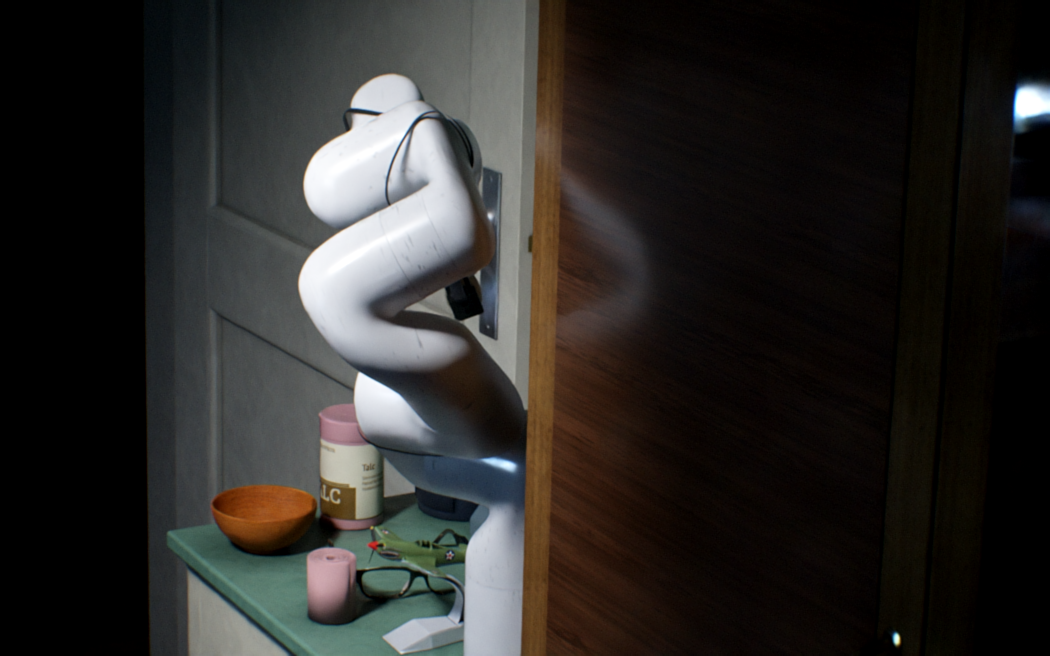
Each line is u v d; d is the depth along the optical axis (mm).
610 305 2247
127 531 5297
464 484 2577
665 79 2134
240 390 4103
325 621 2891
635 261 2205
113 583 5033
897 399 1920
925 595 1920
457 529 3184
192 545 3110
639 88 2169
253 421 4078
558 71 2285
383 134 2424
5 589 4988
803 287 2001
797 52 1974
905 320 1902
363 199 2429
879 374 1930
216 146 4053
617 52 2193
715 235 2097
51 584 5019
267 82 3900
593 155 2244
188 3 4054
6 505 5418
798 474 2034
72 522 5336
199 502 4242
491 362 2449
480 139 3378
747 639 2121
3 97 6974
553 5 2279
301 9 3782
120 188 6853
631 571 2265
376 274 2345
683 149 2123
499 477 2550
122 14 7077
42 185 7088
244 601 2968
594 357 2280
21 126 7018
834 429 1987
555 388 2344
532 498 2408
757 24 2015
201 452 4212
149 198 4372
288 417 3974
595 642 2332
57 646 4740
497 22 3310
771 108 2011
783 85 1994
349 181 2425
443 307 3544
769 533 2077
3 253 7066
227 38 3994
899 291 1904
